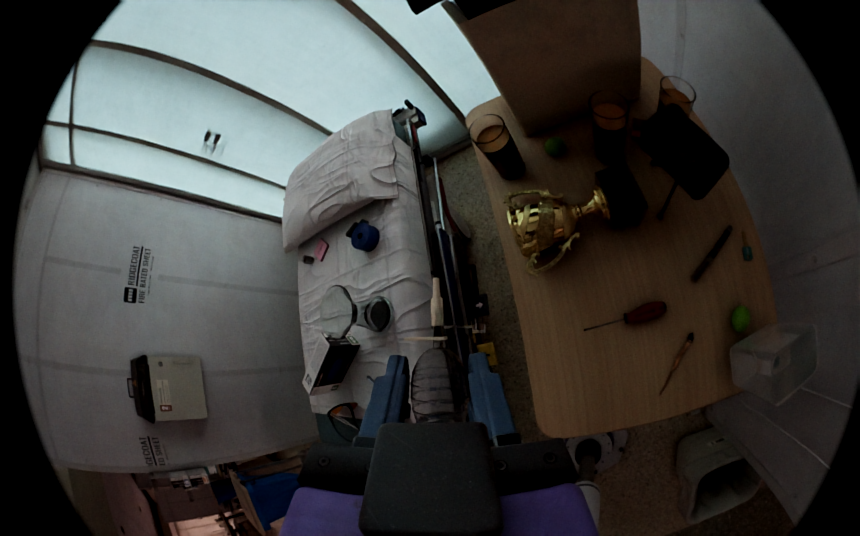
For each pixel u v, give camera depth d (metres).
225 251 1.439
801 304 0.157
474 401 0.119
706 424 0.673
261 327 1.582
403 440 0.063
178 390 0.845
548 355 0.428
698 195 0.217
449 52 0.838
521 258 0.472
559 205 0.368
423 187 0.991
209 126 0.806
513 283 0.476
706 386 0.266
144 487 1.566
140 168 0.728
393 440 0.063
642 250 0.358
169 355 0.948
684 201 0.314
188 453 0.832
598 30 0.217
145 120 0.506
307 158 1.005
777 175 0.168
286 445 1.442
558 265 0.435
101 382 0.465
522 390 1.193
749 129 0.200
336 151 0.888
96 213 0.524
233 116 0.831
